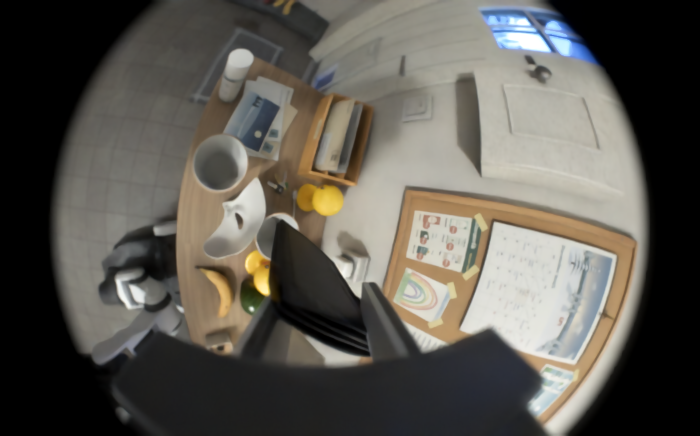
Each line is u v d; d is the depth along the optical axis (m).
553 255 0.139
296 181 0.446
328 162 0.405
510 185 0.213
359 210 0.457
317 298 0.069
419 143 0.348
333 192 0.385
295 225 0.357
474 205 0.250
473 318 0.223
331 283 0.107
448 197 0.284
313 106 0.420
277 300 0.058
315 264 0.117
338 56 0.871
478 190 0.258
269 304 0.062
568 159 0.092
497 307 0.197
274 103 0.333
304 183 0.465
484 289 0.220
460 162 0.283
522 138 0.145
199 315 0.293
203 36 0.386
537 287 0.153
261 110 0.317
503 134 0.166
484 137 0.189
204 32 0.369
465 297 0.247
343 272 0.375
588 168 0.065
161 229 0.551
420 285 0.311
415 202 0.338
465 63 0.322
